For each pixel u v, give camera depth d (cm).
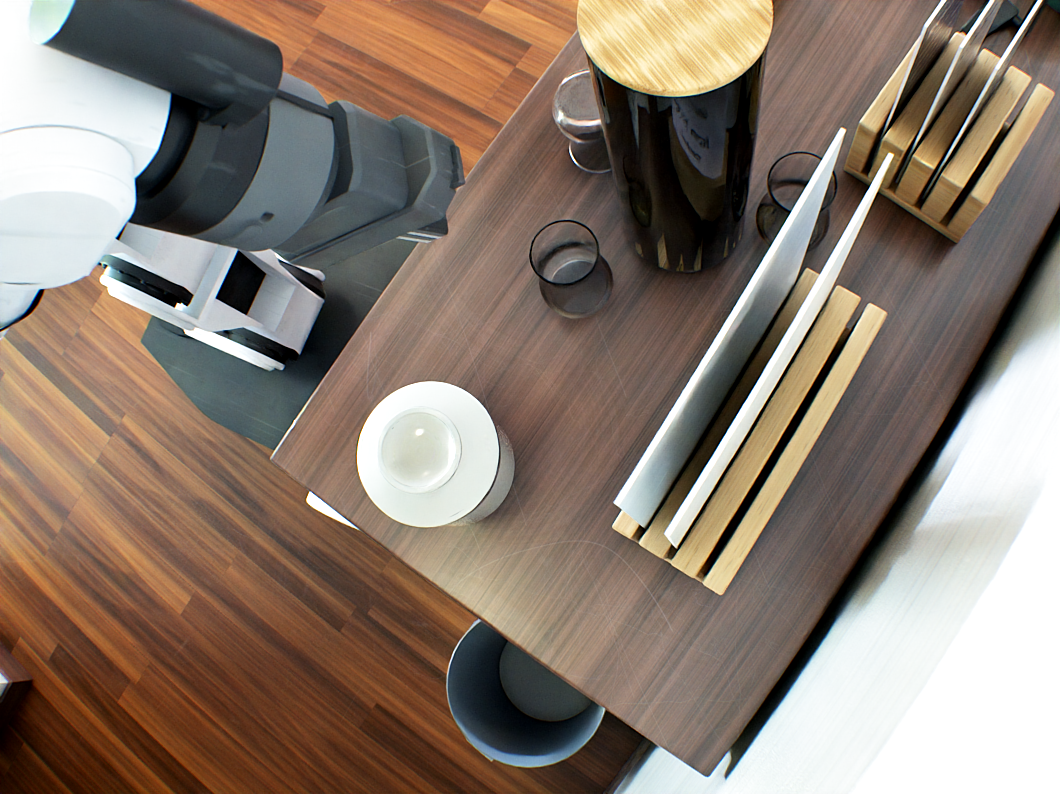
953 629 37.0
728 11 43.0
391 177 41.8
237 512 171.6
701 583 66.5
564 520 69.3
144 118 30.0
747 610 65.5
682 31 43.2
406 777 155.9
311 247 45.9
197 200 33.9
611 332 71.4
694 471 59.8
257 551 169.3
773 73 73.1
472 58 181.0
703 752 64.1
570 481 69.8
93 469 179.9
